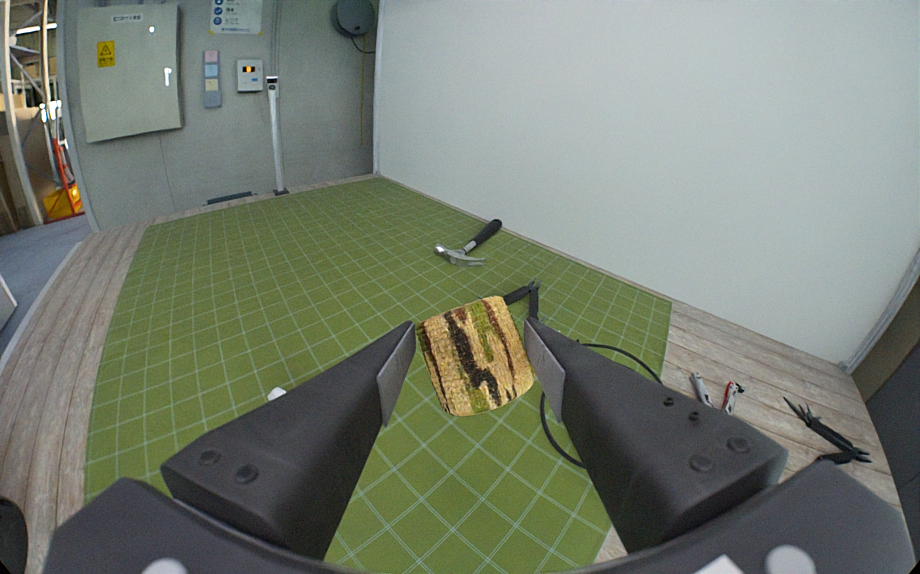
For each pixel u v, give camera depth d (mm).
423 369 361
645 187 548
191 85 1213
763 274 374
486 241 766
